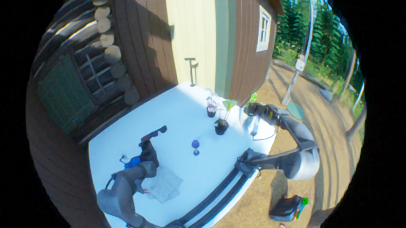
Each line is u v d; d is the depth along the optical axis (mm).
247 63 1183
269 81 2831
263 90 2445
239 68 1086
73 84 501
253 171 448
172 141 712
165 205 393
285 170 139
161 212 358
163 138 733
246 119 701
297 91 2415
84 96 659
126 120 889
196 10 681
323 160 733
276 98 2183
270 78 3011
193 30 876
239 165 507
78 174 451
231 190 414
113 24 551
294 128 174
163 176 496
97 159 559
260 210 680
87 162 752
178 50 1256
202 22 742
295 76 1396
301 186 674
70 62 377
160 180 474
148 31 948
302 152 113
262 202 757
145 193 419
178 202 411
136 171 234
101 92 854
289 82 2859
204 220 309
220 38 720
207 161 591
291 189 726
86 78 653
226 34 657
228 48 741
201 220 306
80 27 291
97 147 646
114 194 109
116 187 127
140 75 1217
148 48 1088
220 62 876
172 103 1023
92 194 457
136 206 362
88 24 351
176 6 777
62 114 456
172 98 1085
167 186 461
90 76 687
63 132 496
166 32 1110
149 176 298
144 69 1213
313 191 468
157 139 727
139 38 930
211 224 304
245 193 911
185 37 1019
